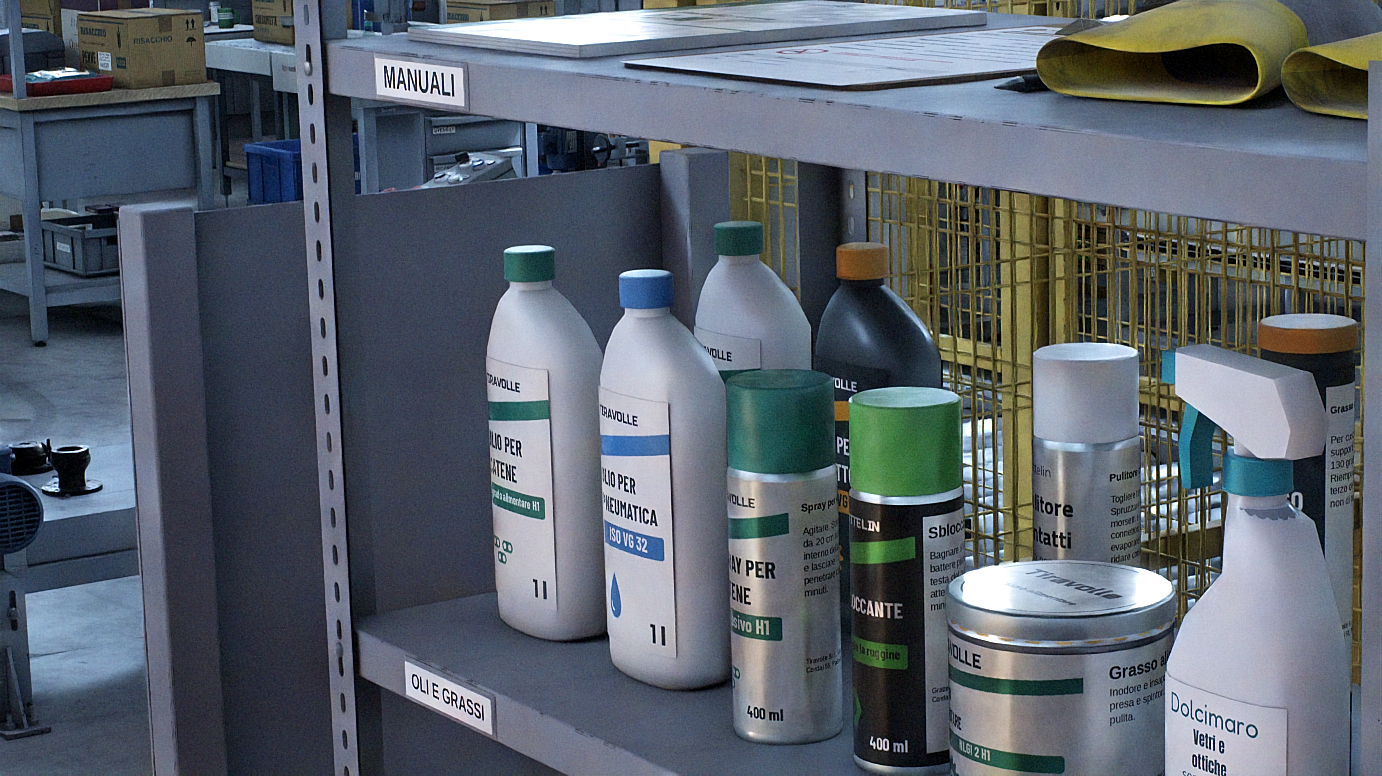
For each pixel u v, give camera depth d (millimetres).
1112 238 2118
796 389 1730
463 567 2352
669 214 2389
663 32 1869
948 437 1677
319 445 2041
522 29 1927
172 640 2186
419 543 2328
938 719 1699
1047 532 1813
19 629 6363
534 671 1931
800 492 1740
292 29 13679
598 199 2370
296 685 2290
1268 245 8338
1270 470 1434
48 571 6473
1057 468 1800
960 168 1437
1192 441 1478
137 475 2192
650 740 1784
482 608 2084
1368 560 1241
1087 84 1509
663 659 1876
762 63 1697
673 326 1873
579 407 1964
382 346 2288
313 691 2298
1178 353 1468
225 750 2221
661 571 1865
